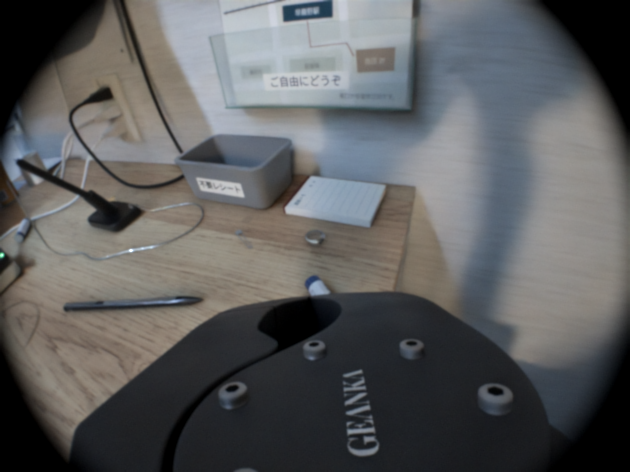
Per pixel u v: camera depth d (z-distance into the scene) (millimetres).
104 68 435
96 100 435
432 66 290
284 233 327
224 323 71
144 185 441
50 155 675
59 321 257
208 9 325
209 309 255
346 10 271
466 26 254
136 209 380
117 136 523
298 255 298
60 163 616
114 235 359
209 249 319
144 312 259
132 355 225
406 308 69
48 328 251
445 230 418
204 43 357
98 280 297
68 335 244
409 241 454
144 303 257
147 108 463
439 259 456
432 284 497
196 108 430
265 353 52
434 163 360
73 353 229
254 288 269
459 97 300
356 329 59
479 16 244
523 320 474
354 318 65
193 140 475
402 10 254
